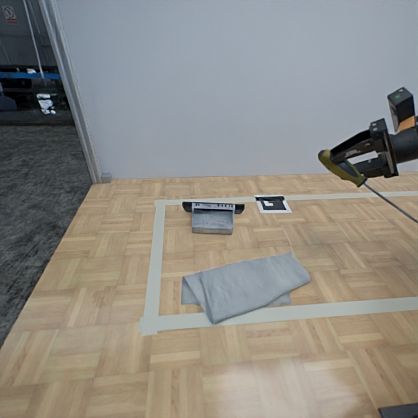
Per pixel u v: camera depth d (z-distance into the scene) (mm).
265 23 628
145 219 673
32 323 429
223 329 431
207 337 419
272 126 795
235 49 655
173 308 461
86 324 431
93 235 615
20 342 403
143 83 680
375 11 638
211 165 856
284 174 911
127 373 372
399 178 916
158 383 362
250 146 828
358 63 709
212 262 555
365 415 339
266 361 391
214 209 692
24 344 401
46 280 502
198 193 789
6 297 1226
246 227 658
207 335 422
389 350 411
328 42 669
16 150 2651
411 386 369
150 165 831
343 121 811
